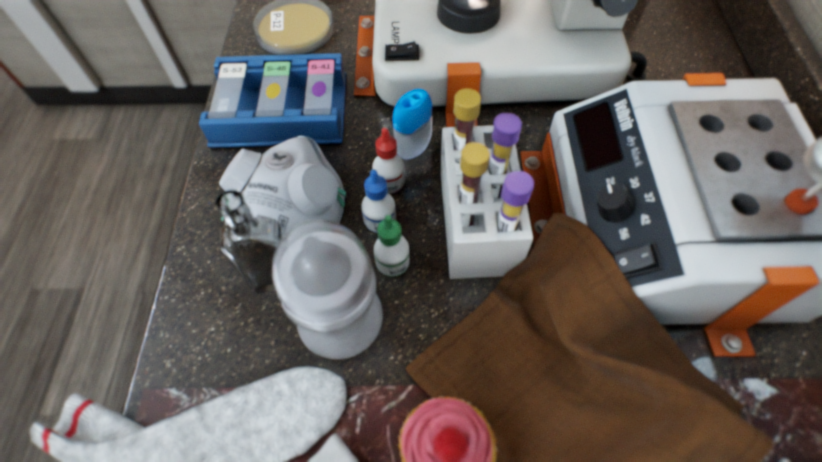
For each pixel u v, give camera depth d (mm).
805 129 394
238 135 485
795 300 355
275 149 436
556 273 395
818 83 461
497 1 502
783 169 379
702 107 398
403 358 390
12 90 1806
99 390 1265
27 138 1692
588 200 396
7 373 1289
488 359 387
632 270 349
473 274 418
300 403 362
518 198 337
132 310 1375
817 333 399
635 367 332
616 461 307
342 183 475
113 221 1523
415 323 404
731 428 285
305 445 348
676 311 370
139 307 1379
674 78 546
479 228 415
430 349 392
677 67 555
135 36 1532
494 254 390
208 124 470
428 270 428
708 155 373
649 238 357
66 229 1509
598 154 409
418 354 391
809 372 383
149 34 1495
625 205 362
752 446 284
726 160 381
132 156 1652
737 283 330
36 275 1430
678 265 338
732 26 580
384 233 380
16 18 1432
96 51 1578
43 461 1183
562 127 441
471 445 300
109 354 1312
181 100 1758
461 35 504
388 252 399
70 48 1539
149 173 1616
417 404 369
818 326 402
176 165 1632
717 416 288
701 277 329
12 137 1694
